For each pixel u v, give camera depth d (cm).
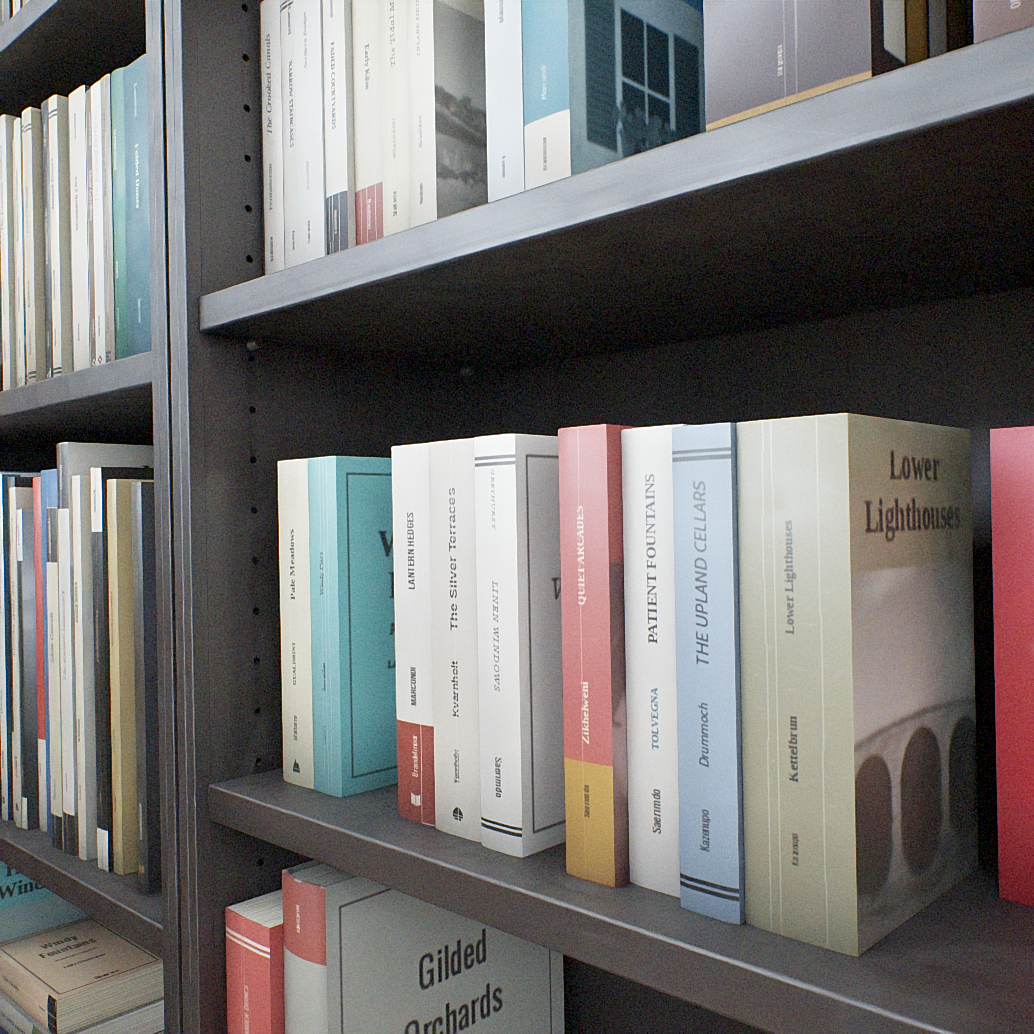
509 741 47.2
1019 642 40.2
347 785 57.9
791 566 37.3
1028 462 39.8
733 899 38.9
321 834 53.0
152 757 71.6
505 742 47.4
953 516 42.9
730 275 49.1
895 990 33.3
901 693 38.8
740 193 36.5
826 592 36.3
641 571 42.8
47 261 84.3
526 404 78.4
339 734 57.7
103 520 76.3
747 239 42.7
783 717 37.6
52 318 83.9
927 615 40.7
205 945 61.1
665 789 42.0
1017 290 53.5
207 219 61.9
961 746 43.2
